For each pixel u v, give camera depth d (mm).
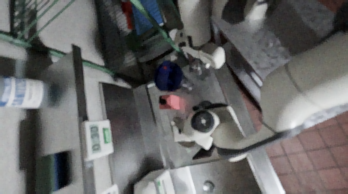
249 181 876
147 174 768
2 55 456
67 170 363
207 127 387
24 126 440
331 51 210
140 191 616
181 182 896
